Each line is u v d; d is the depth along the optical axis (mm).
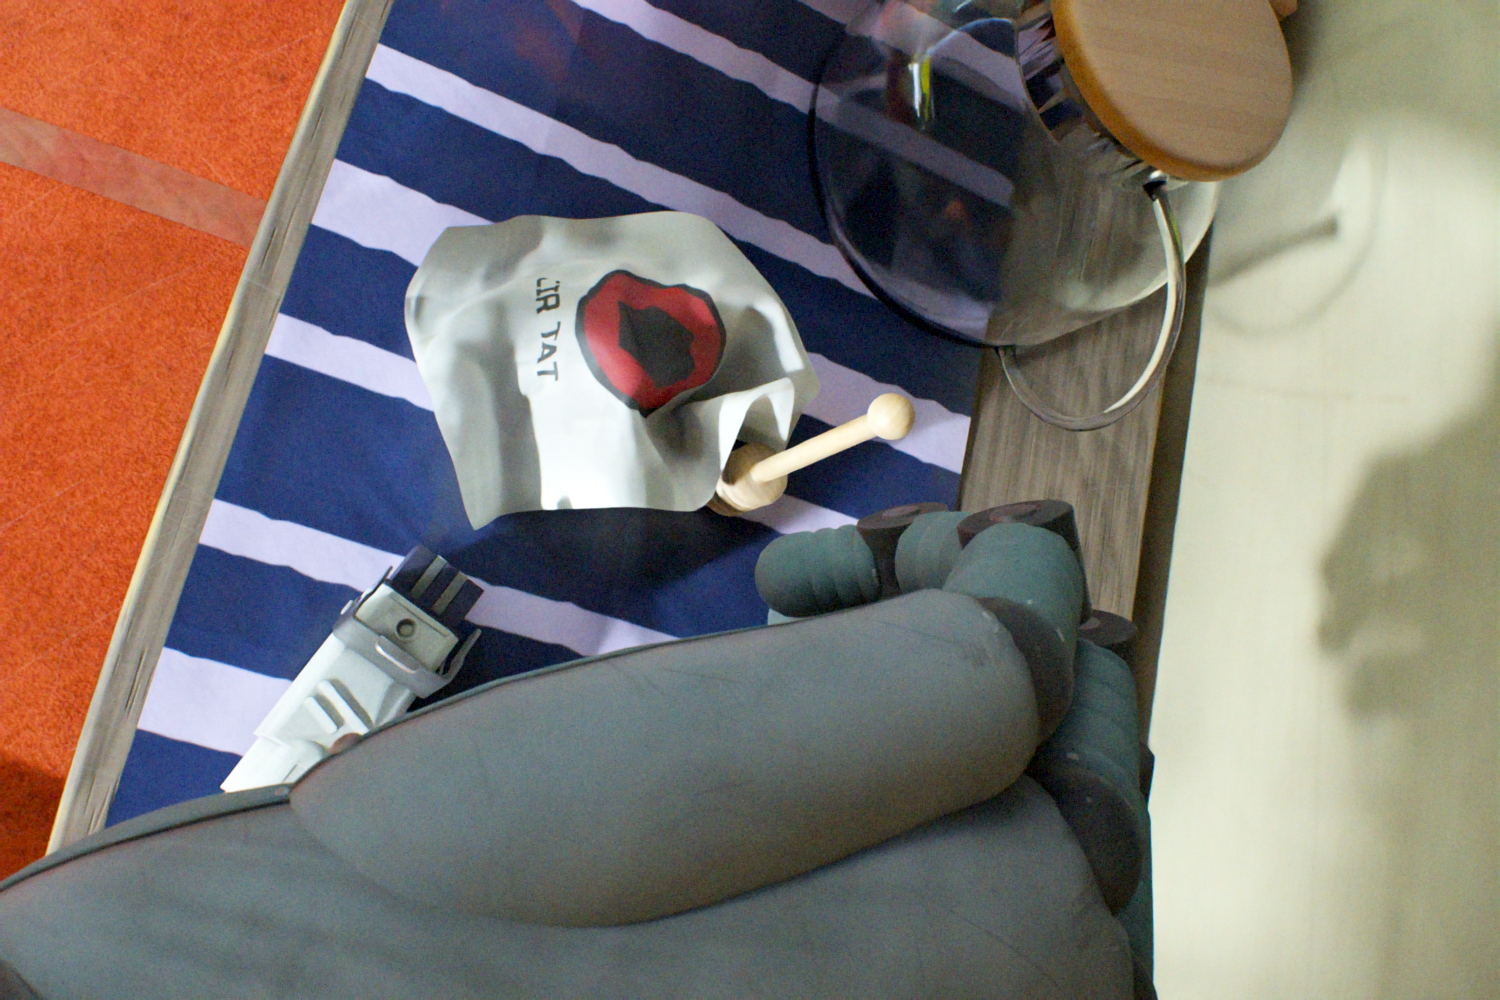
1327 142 510
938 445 468
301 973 83
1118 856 120
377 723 344
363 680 345
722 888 99
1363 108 496
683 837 96
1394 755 395
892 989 102
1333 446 460
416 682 344
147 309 1095
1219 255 551
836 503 445
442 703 102
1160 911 463
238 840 90
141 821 94
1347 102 506
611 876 94
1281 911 415
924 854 108
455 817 92
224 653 353
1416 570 410
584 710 99
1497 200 421
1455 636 389
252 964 83
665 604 411
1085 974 114
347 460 376
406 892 89
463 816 92
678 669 104
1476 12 448
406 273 393
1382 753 400
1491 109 432
